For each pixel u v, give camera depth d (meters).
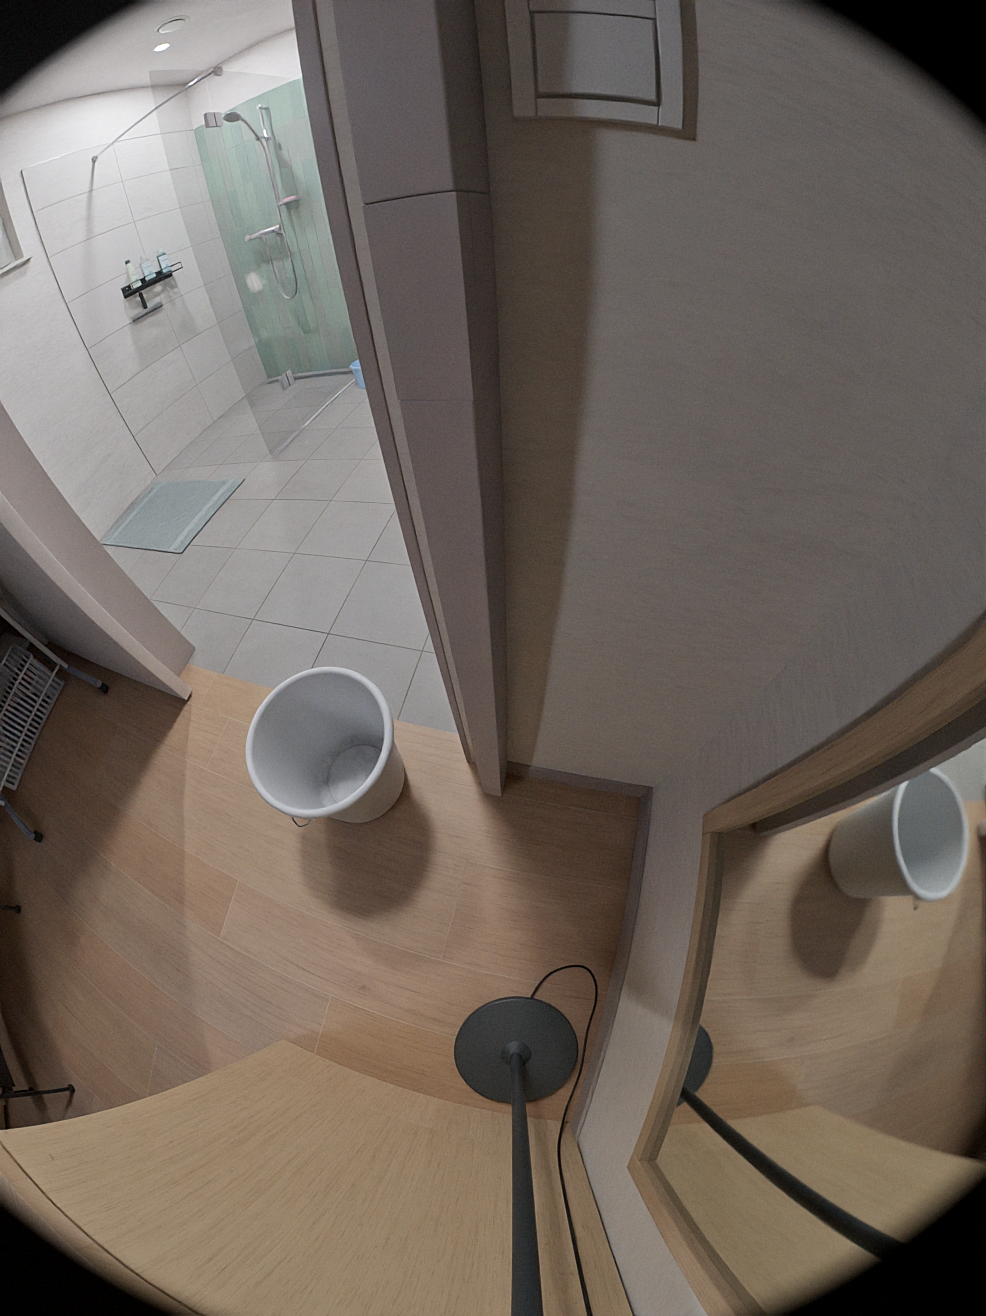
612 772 0.803
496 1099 0.530
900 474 0.184
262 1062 0.484
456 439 0.214
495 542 0.316
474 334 0.169
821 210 0.086
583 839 0.845
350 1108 0.434
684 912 0.491
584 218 0.140
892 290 0.099
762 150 0.073
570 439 0.263
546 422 0.256
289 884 0.816
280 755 0.808
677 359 0.194
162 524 1.618
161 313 1.510
